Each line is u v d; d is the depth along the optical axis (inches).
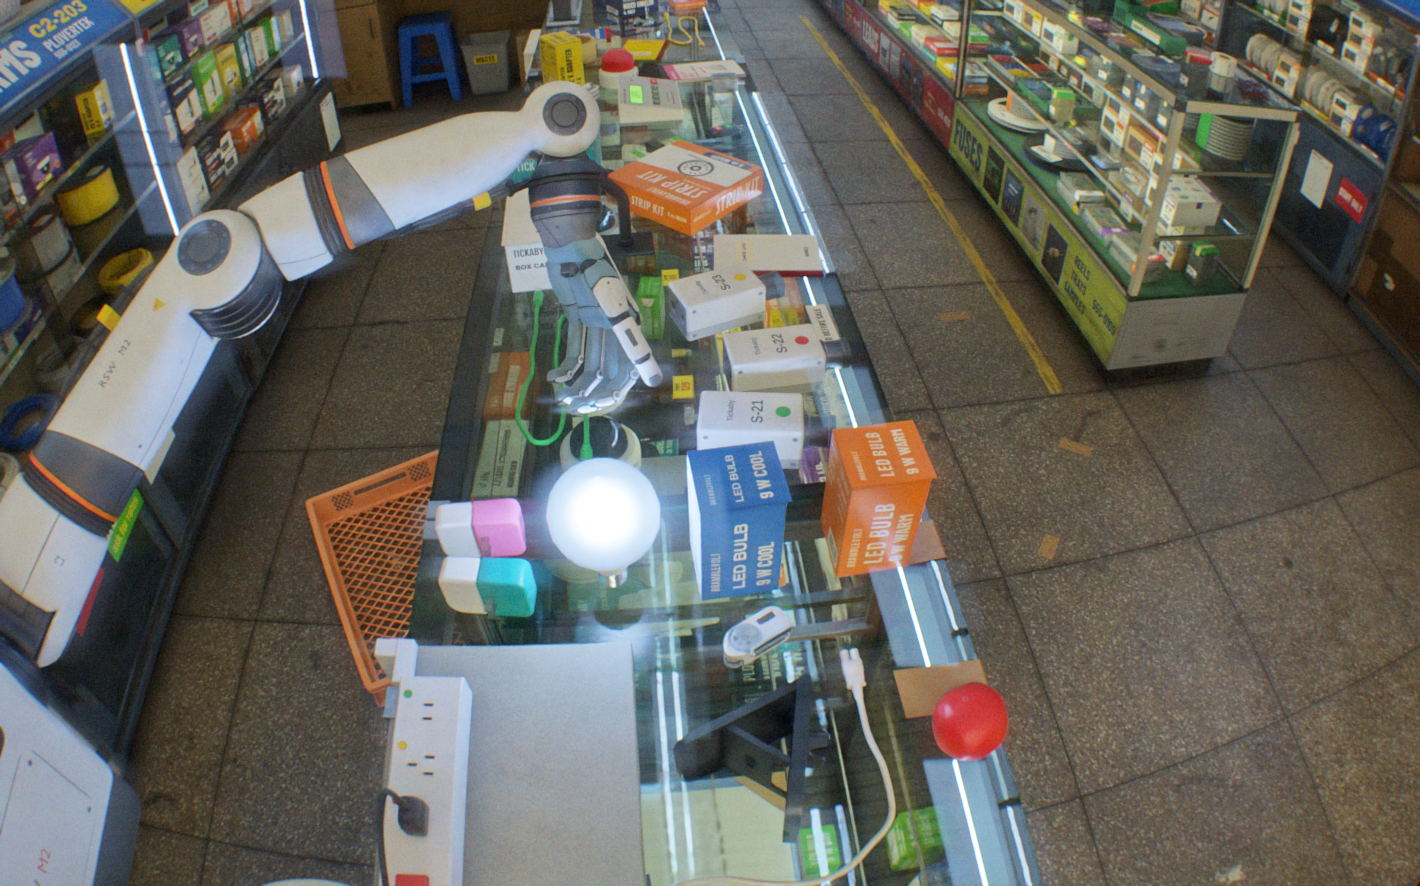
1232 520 72.08
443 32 162.72
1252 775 48.88
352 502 78.40
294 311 108.75
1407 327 86.56
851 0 185.85
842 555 27.68
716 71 69.21
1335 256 102.00
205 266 21.61
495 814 20.66
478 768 21.92
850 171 136.47
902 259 114.14
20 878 11.79
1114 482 78.46
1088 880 45.36
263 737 57.58
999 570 71.08
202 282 21.57
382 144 24.76
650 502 25.79
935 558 28.73
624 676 24.74
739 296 39.35
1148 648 61.75
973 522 76.05
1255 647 59.26
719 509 25.12
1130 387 90.31
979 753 20.73
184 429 73.77
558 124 25.76
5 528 17.23
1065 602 67.24
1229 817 46.39
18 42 48.52
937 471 81.85
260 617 67.94
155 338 20.82
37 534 17.60
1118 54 78.91
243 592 70.16
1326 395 85.86
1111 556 70.78
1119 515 74.79
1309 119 104.90
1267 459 78.33
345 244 24.70
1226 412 85.34
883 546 27.66
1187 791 49.51
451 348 100.95
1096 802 50.77
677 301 39.50
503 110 164.12
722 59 72.91
